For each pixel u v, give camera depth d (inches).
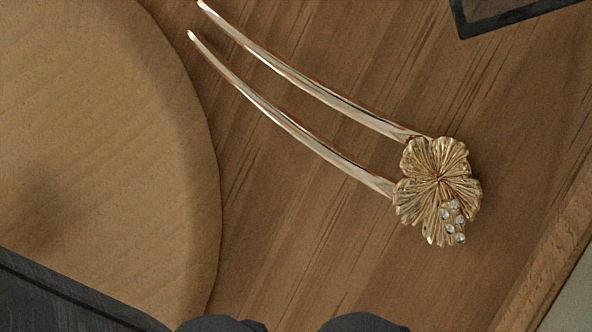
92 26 18.79
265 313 20.03
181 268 19.45
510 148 18.20
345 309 19.61
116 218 19.36
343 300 19.58
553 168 18.10
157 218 19.27
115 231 19.42
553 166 18.09
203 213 19.29
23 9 19.00
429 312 19.23
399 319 19.40
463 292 18.99
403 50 18.27
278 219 19.53
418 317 19.30
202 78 19.27
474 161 18.40
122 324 4.22
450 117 18.33
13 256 4.20
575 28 17.49
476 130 18.27
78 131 19.12
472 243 18.74
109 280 19.68
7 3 19.05
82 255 19.61
